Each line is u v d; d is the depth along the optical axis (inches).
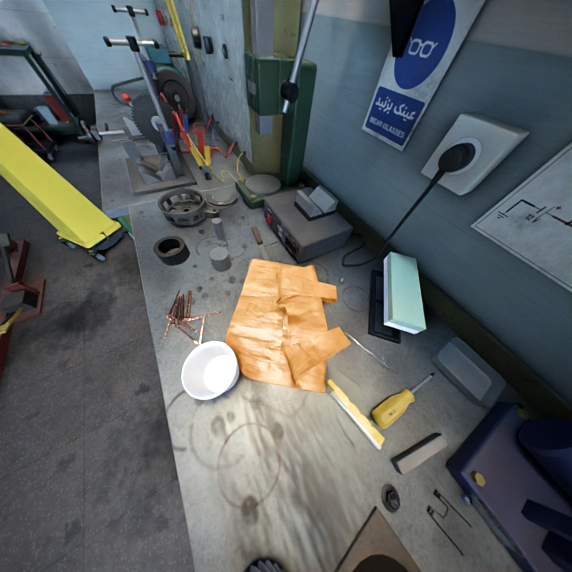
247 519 9.33
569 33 7.85
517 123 9.76
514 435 11.35
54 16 36.65
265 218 21.80
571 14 7.67
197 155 24.72
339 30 15.60
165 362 12.91
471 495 10.11
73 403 37.73
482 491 9.82
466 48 10.27
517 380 13.57
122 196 23.66
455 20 10.11
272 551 8.85
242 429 11.26
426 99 12.35
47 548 28.01
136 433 36.06
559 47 8.13
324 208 18.48
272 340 14.32
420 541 9.43
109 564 27.72
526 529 9.19
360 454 11.11
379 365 14.09
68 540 28.58
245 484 9.99
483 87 10.27
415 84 12.55
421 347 15.18
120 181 25.39
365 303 17.06
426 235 15.80
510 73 9.38
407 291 14.02
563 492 10.09
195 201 22.24
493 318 13.92
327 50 17.15
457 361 14.74
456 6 9.90
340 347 13.85
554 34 8.12
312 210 17.28
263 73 14.73
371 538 9.19
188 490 9.69
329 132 20.48
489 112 10.42
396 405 11.81
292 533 9.20
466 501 10.08
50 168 43.30
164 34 43.62
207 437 10.92
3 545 27.82
